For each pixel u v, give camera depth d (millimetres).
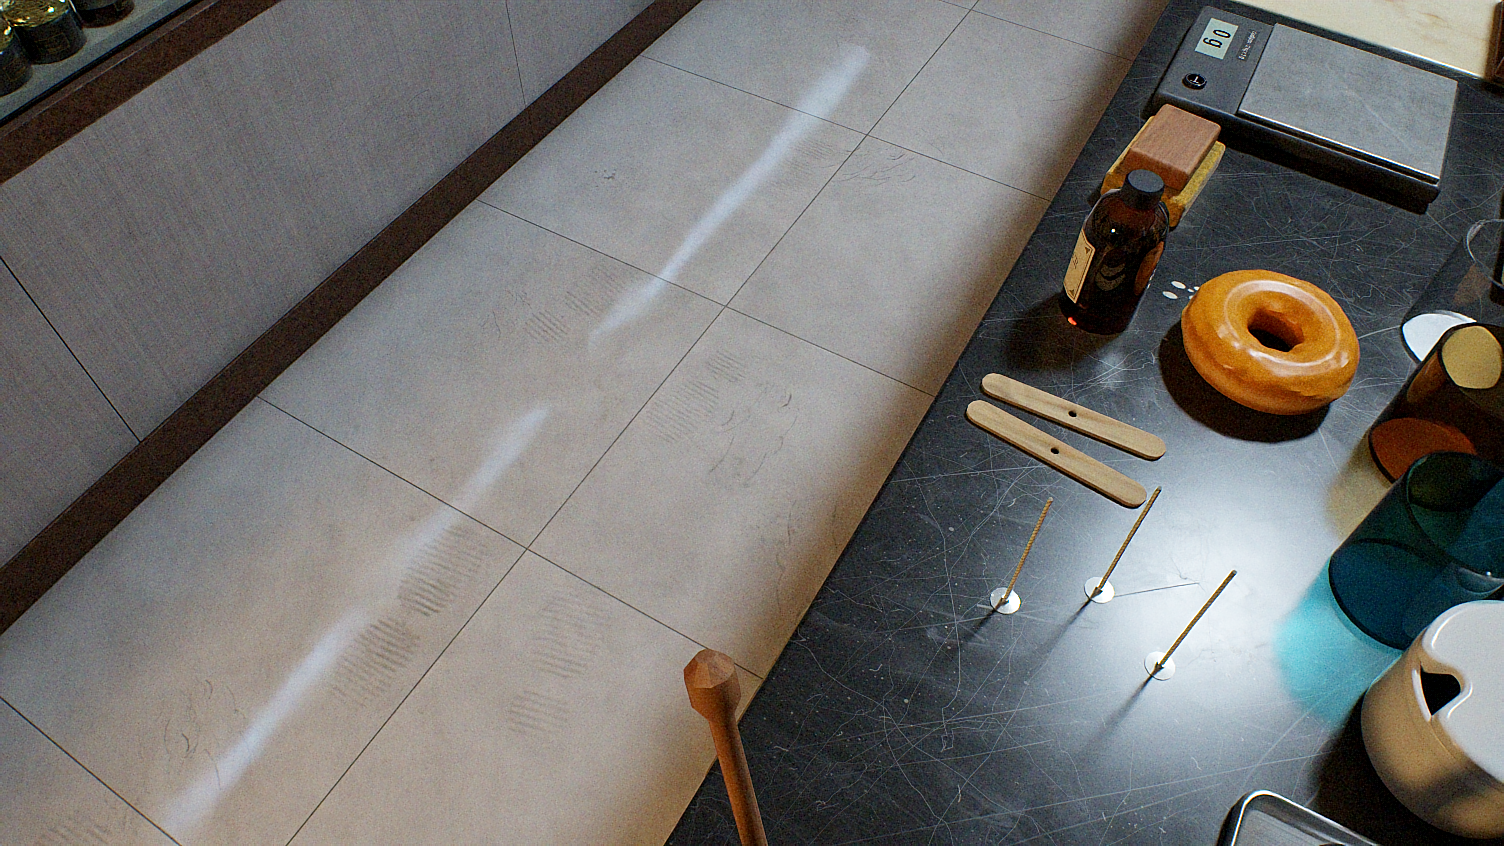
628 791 1353
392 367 1799
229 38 1424
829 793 452
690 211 2056
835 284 1934
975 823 445
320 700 1423
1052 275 654
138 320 1483
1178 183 666
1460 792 409
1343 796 451
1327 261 666
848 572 521
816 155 2169
